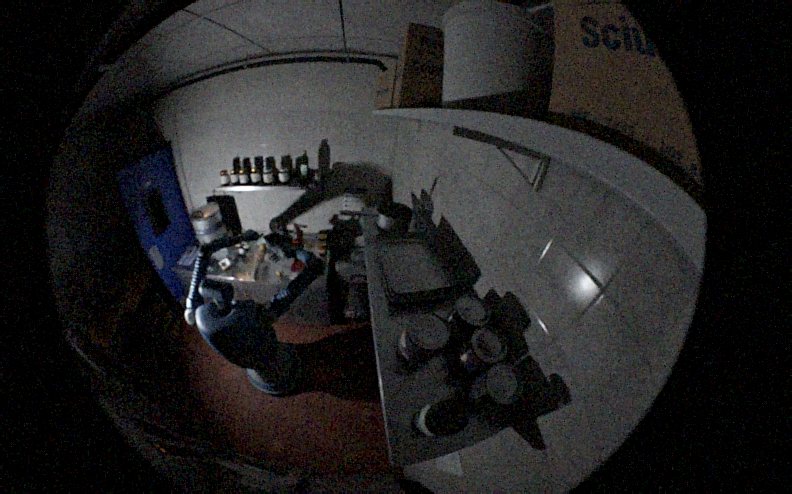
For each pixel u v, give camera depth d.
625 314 0.101
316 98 1.334
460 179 0.653
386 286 0.627
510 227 0.414
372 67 1.244
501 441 0.227
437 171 0.841
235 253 1.628
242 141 1.412
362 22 0.645
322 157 1.613
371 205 1.925
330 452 0.873
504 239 0.434
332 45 0.992
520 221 0.381
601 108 0.050
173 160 1.305
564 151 0.072
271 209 1.816
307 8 0.472
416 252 0.742
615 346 0.098
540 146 0.089
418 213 1.069
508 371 0.282
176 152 1.283
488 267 0.490
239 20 0.422
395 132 1.564
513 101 0.200
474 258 0.561
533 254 0.336
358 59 1.071
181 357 1.159
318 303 1.707
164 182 1.238
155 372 0.792
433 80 0.414
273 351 1.090
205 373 1.160
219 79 1.052
